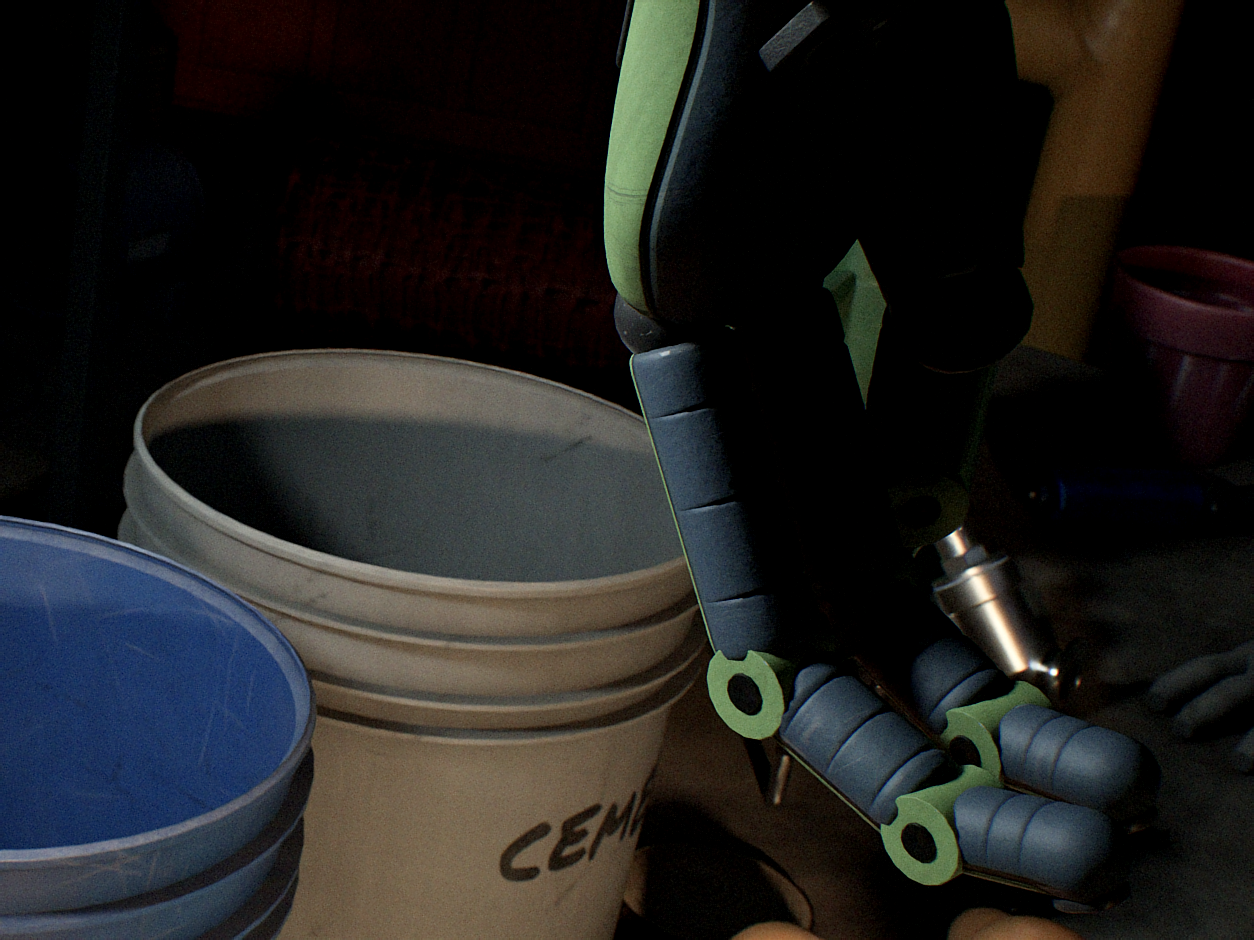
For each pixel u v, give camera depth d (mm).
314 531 1243
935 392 429
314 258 4024
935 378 427
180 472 1174
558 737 1032
